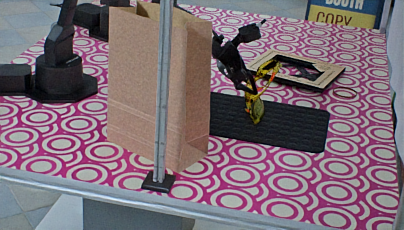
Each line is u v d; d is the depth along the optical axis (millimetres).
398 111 1726
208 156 1486
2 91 1702
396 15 2096
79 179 1365
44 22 4713
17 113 1616
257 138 1572
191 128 1438
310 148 1544
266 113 1699
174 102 1354
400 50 1864
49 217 2242
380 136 1631
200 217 1343
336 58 2105
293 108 1737
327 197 1365
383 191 1400
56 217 2245
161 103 1278
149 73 1371
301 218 1290
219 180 1397
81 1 5223
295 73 1968
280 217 1289
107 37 2116
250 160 1482
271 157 1501
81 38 2119
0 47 4222
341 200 1358
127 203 1371
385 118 1726
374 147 1577
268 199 1344
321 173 1451
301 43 2213
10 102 1668
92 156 1453
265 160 1487
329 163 1493
